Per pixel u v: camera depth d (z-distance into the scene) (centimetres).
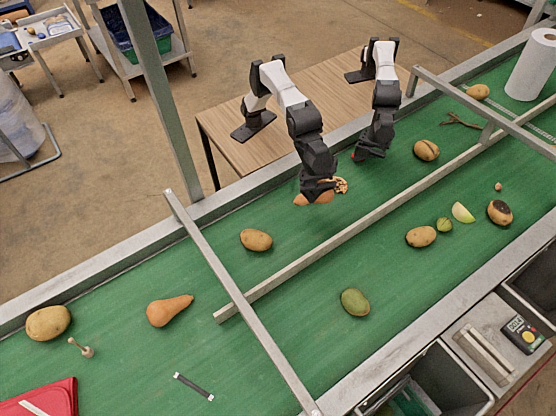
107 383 91.8
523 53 141.6
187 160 105.1
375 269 107.9
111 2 392.1
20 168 252.0
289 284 105.9
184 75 310.1
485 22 345.1
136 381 91.8
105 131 271.7
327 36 339.3
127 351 96.2
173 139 97.6
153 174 245.1
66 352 96.5
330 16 360.7
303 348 95.3
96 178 244.5
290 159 128.0
